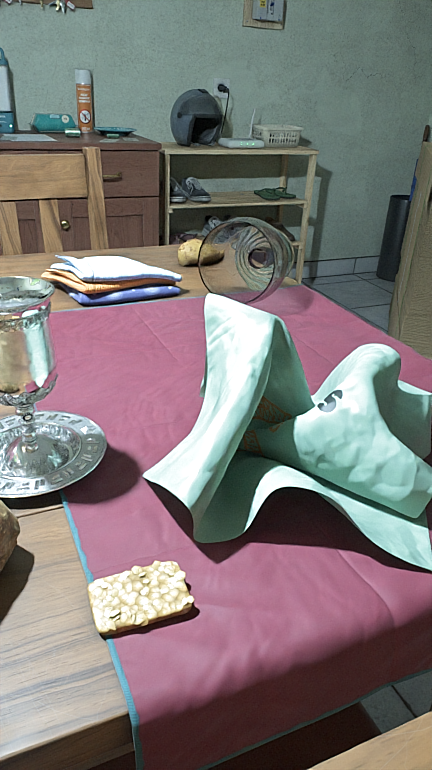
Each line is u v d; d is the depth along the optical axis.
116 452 0.519
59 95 2.533
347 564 0.413
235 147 2.691
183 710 0.319
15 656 0.337
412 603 0.384
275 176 3.123
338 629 0.362
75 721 0.305
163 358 0.695
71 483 0.460
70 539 0.422
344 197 3.359
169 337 0.752
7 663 0.333
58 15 2.400
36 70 2.456
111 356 0.692
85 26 2.456
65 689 0.320
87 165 1.266
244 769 0.563
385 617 0.374
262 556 0.415
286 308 0.869
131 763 0.562
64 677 0.327
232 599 0.380
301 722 0.364
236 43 2.734
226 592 0.385
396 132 3.305
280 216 3.192
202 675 0.329
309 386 0.651
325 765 0.162
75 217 2.343
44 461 0.483
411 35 3.075
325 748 0.584
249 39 2.750
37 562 0.401
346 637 0.361
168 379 0.648
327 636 0.358
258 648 0.346
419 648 0.390
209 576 0.396
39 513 0.446
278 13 2.683
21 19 2.355
